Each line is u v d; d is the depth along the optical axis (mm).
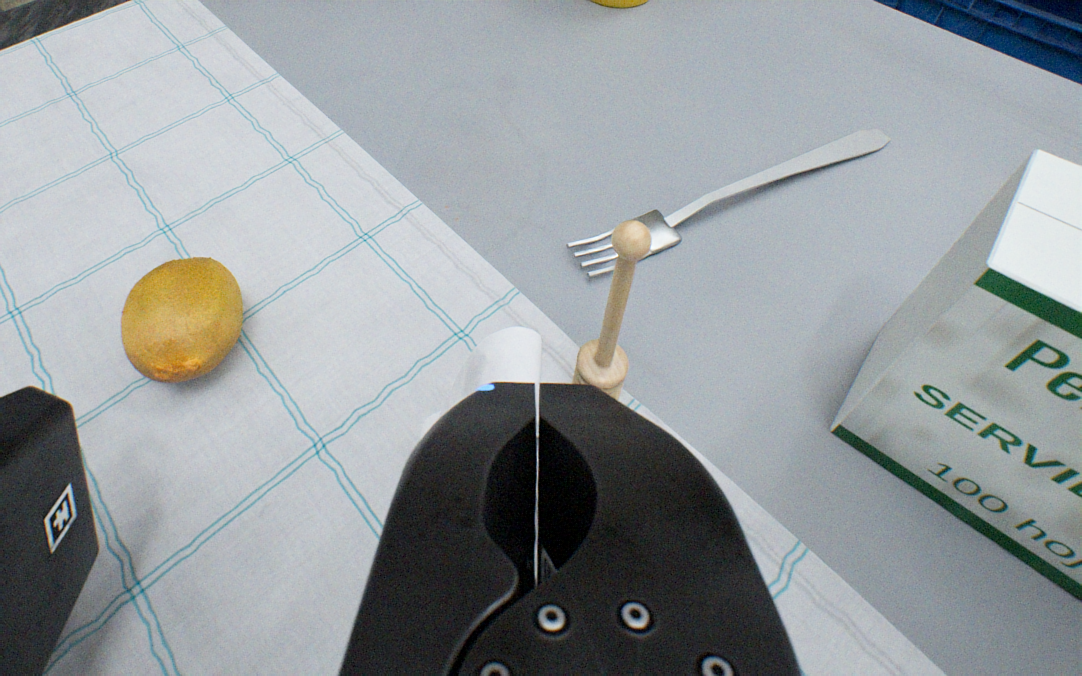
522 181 362
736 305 305
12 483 159
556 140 384
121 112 404
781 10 477
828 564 230
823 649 212
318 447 260
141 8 485
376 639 91
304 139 385
